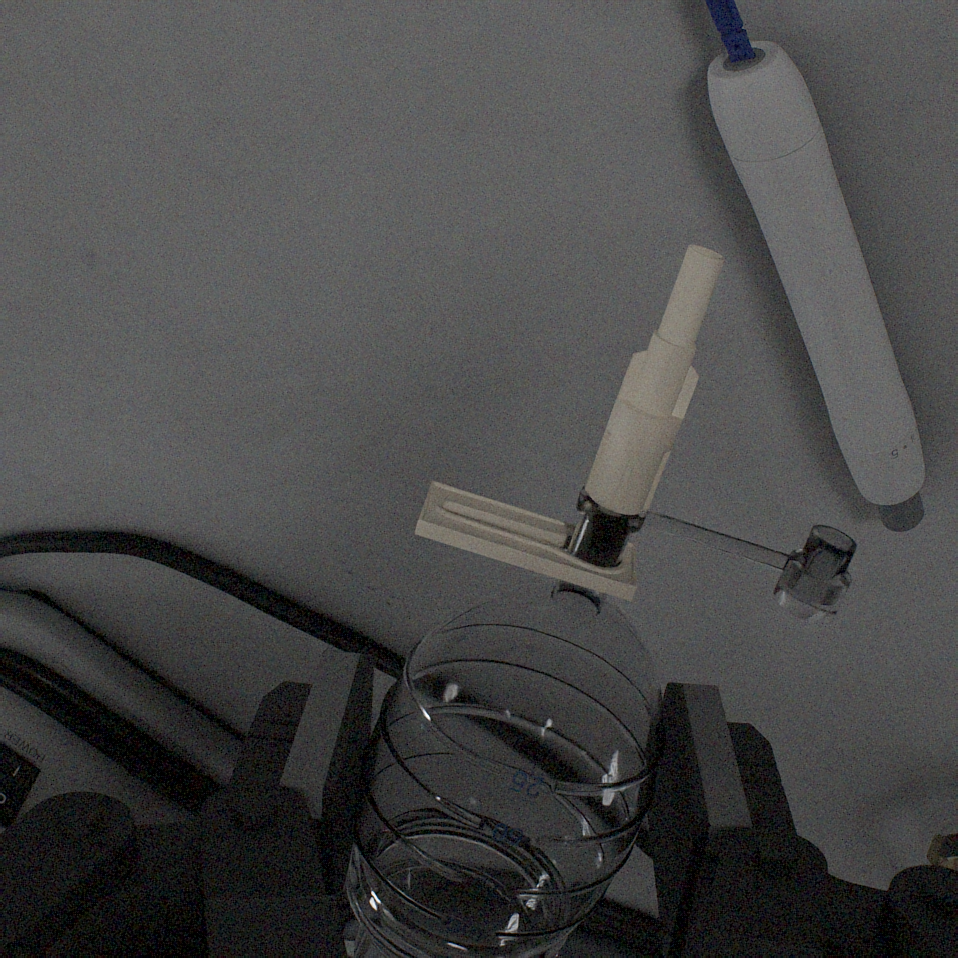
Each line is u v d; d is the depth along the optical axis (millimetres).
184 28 243
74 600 461
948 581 299
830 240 217
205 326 314
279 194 272
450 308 283
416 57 233
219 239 289
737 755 160
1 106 275
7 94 272
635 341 273
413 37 230
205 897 117
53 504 410
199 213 284
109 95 263
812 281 223
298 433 336
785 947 109
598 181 243
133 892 123
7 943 106
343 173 262
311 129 255
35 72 264
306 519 367
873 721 355
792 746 379
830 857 429
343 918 619
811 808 406
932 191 219
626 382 140
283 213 276
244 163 268
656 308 264
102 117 269
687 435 290
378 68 238
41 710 464
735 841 133
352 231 274
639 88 223
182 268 300
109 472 383
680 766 153
